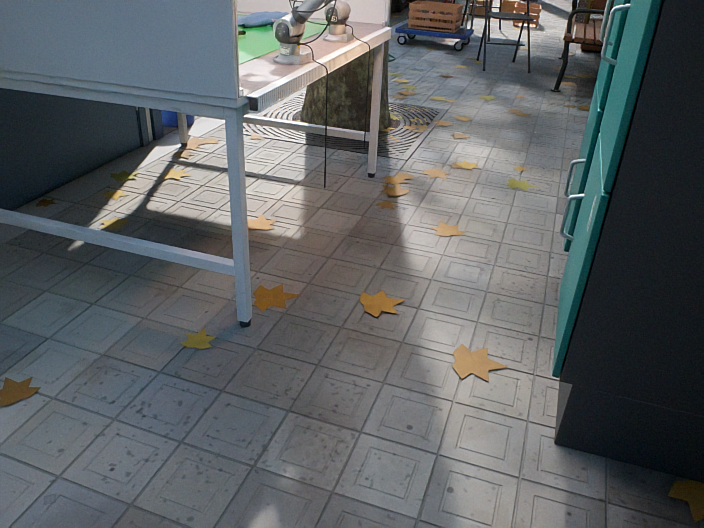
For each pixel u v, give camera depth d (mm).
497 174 3105
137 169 2966
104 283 2057
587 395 1398
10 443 1424
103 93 1631
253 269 2179
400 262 2268
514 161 3287
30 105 2485
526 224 2601
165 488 1339
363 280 2145
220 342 1804
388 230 2495
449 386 1675
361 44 2257
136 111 3147
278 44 2133
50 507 1279
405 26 6235
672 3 980
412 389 1659
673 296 1216
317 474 1392
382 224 2546
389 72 5063
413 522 1289
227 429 1501
